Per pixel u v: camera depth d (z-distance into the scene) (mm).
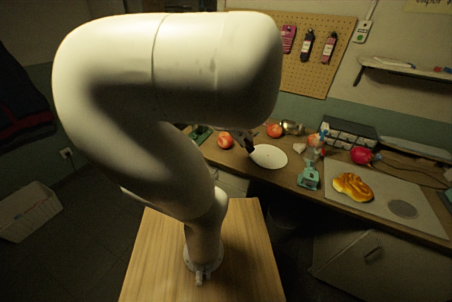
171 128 178
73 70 113
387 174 853
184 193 172
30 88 1082
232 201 685
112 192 1676
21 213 1412
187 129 1077
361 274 896
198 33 100
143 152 143
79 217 1449
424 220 639
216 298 441
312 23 859
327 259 1003
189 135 1000
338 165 871
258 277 484
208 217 320
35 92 1111
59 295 1033
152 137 153
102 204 1565
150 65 105
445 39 699
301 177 759
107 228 1395
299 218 1294
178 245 542
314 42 898
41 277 1096
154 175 146
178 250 530
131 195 260
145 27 106
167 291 446
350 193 700
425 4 672
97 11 1420
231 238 569
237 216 635
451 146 879
